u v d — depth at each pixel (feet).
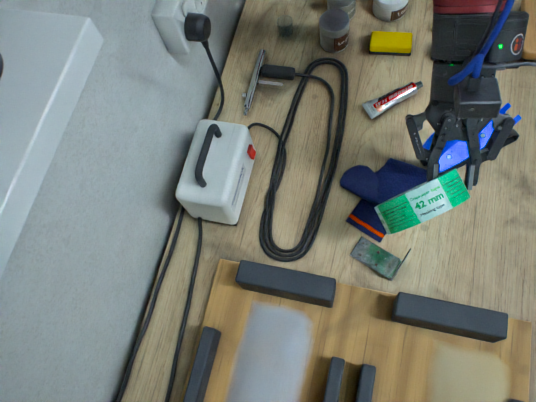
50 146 0.770
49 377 1.983
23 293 1.741
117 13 2.016
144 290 2.731
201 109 3.106
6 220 0.704
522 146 2.711
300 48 3.164
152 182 2.600
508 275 2.461
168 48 2.488
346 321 2.431
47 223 1.805
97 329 2.295
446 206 1.984
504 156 2.703
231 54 3.220
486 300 2.429
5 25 0.829
